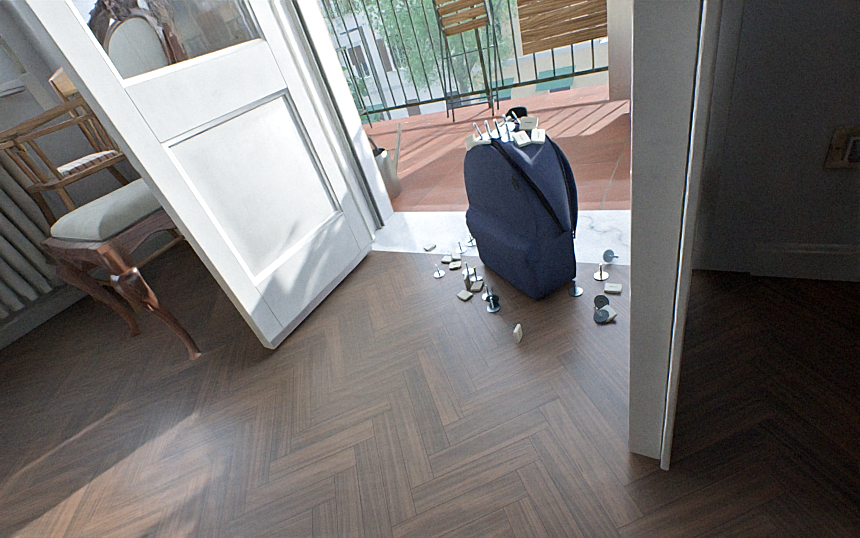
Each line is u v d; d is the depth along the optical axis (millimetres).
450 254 1397
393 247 1558
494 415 837
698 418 715
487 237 1103
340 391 1018
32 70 1863
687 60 327
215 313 1537
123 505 923
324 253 1355
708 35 297
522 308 1074
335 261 1401
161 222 1214
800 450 632
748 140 796
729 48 725
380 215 1711
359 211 1560
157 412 1158
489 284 1198
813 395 691
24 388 1491
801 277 895
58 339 1753
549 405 819
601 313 964
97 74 806
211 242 1028
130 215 1171
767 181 823
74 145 2011
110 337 1626
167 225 1229
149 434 1092
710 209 907
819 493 582
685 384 773
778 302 862
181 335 1299
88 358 1537
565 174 1012
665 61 334
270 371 1162
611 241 1198
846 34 648
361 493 782
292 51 1244
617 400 786
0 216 1713
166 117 917
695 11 307
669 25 319
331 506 778
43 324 1940
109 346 1566
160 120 907
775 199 836
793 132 755
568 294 1067
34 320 1932
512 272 1102
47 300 1968
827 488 584
